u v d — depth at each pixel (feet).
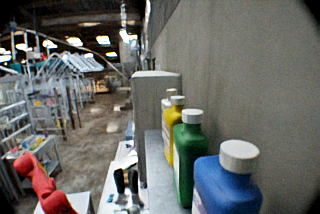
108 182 4.716
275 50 0.713
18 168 2.155
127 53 44.651
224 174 0.530
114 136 14.859
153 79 2.520
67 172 9.617
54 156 11.429
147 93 2.568
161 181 1.347
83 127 17.282
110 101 30.228
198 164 0.699
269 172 0.795
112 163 5.693
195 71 1.898
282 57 0.676
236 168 0.481
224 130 1.287
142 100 2.589
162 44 4.498
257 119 0.887
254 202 0.488
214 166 0.662
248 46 0.915
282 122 0.706
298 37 0.574
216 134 1.438
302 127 0.596
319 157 0.511
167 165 1.568
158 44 5.456
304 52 0.557
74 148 12.686
